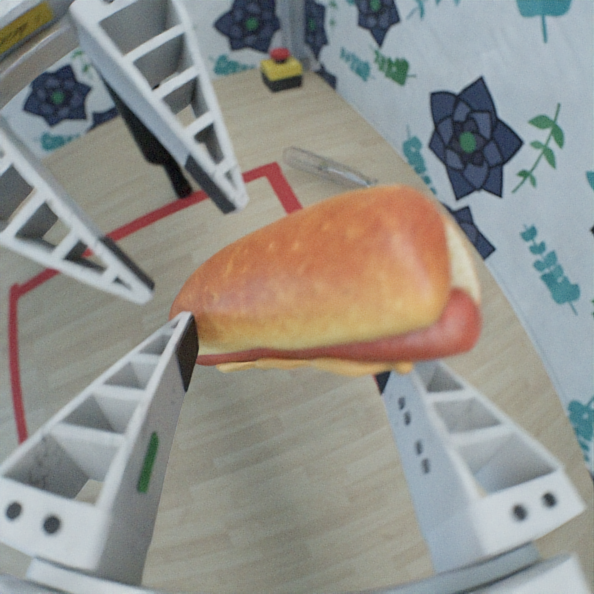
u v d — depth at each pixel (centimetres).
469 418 7.6
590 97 13.4
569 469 24.1
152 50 6.1
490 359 30.3
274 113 47.6
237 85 52.7
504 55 18.4
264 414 29.0
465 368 30.1
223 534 24.0
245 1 40.6
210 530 24.1
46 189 5.7
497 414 6.7
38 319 33.4
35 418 28.0
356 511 24.8
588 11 9.5
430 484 6.2
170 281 35.0
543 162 20.8
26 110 37.7
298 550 23.3
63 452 5.4
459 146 30.5
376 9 28.7
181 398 9.1
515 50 17.0
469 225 35.2
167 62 7.3
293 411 29.1
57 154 48.3
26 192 6.8
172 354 8.3
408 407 8.0
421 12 23.3
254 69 55.6
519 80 18.6
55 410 28.6
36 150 46.1
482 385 29.2
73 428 5.3
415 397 7.7
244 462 27.1
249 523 24.5
